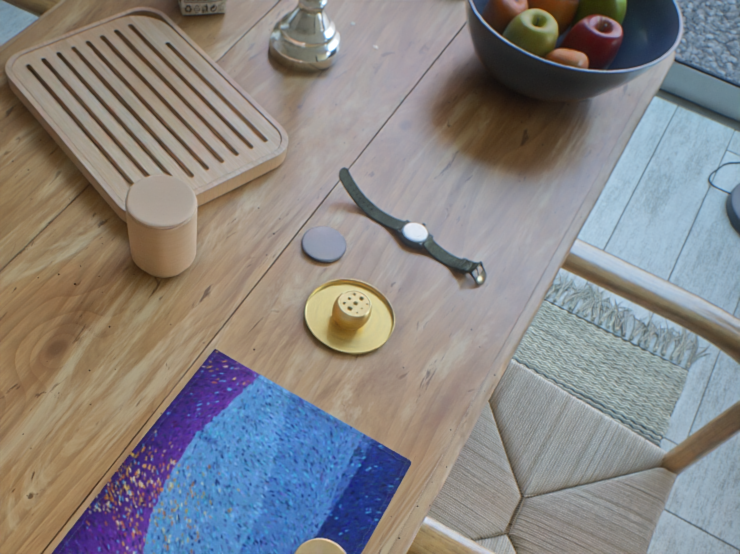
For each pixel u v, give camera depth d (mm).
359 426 637
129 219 631
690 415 1571
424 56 875
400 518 600
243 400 641
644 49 820
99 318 674
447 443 635
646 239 1798
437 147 804
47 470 601
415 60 870
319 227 733
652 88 876
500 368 678
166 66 809
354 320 662
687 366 1621
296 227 739
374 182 773
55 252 706
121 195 718
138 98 801
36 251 705
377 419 642
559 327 1649
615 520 964
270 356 665
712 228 1828
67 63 810
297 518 594
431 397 655
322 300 696
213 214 740
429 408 650
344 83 844
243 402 640
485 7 839
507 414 1028
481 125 824
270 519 592
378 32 891
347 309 667
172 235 630
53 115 763
